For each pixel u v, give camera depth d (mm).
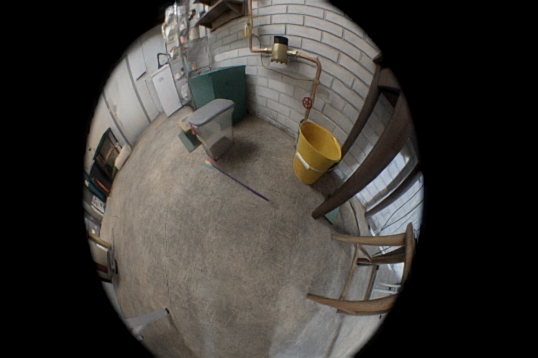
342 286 266
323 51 175
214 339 179
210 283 330
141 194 510
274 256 391
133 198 488
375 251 279
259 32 263
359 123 242
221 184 547
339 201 274
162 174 593
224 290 321
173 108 1145
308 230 434
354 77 146
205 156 646
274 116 731
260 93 663
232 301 299
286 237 426
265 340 194
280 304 289
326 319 195
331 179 566
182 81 964
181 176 577
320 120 478
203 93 581
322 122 475
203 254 387
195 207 486
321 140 484
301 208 485
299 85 427
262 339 198
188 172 589
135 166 688
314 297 248
